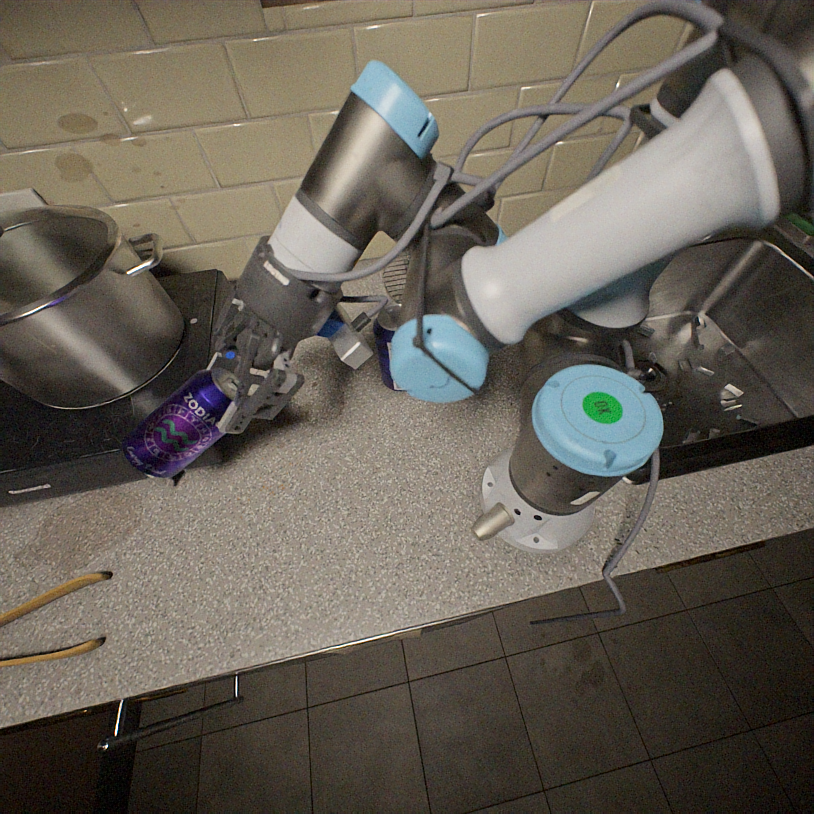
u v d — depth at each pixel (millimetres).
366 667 1097
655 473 349
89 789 867
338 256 273
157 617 389
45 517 451
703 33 165
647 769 961
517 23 459
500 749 991
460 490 451
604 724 1011
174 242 594
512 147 582
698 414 690
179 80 439
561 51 492
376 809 939
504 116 270
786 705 1019
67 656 361
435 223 256
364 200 251
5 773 711
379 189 249
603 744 989
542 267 183
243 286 282
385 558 412
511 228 701
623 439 252
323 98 481
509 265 193
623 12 472
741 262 721
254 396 304
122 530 439
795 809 914
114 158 488
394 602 389
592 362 300
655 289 754
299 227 259
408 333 218
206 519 443
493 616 1158
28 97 425
